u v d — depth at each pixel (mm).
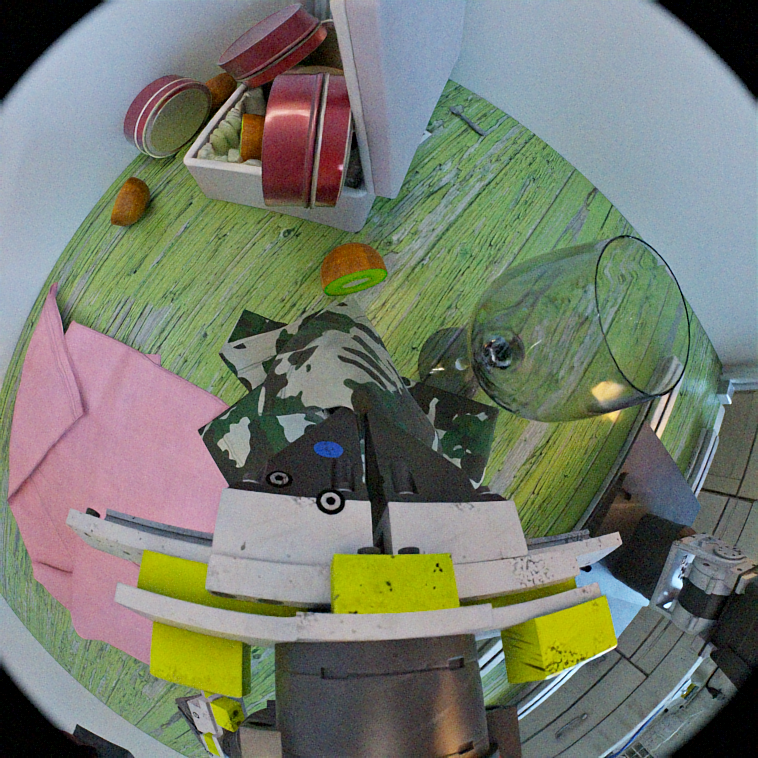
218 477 290
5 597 223
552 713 575
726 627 96
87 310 279
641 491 288
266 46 168
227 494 87
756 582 89
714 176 175
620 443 336
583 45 164
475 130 326
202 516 286
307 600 70
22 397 239
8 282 201
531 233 330
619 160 277
